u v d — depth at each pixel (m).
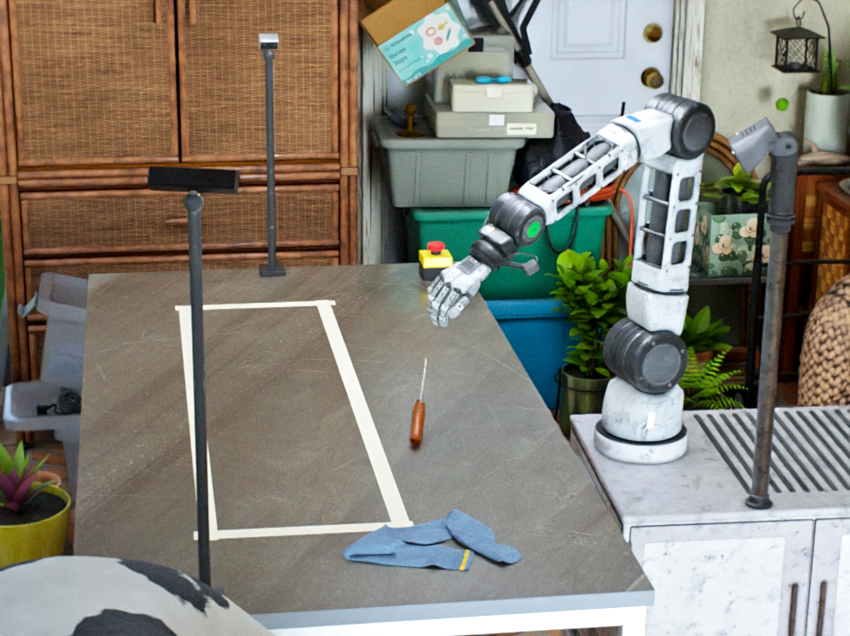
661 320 3.643
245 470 3.269
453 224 5.407
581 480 3.243
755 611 3.551
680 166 3.542
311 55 5.074
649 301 3.625
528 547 2.987
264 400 3.591
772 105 5.871
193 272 2.610
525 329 5.532
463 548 2.981
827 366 4.754
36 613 1.984
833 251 5.596
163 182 2.565
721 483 3.606
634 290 3.663
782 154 3.272
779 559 3.521
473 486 3.214
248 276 4.347
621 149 3.434
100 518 3.074
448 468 3.287
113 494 3.166
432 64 5.201
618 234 5.837
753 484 3.497
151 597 2.102
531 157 5.473
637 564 2.933
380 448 3.370
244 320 4.044
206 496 2.724
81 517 3.077
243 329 3.987
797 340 6.029
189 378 3.701
